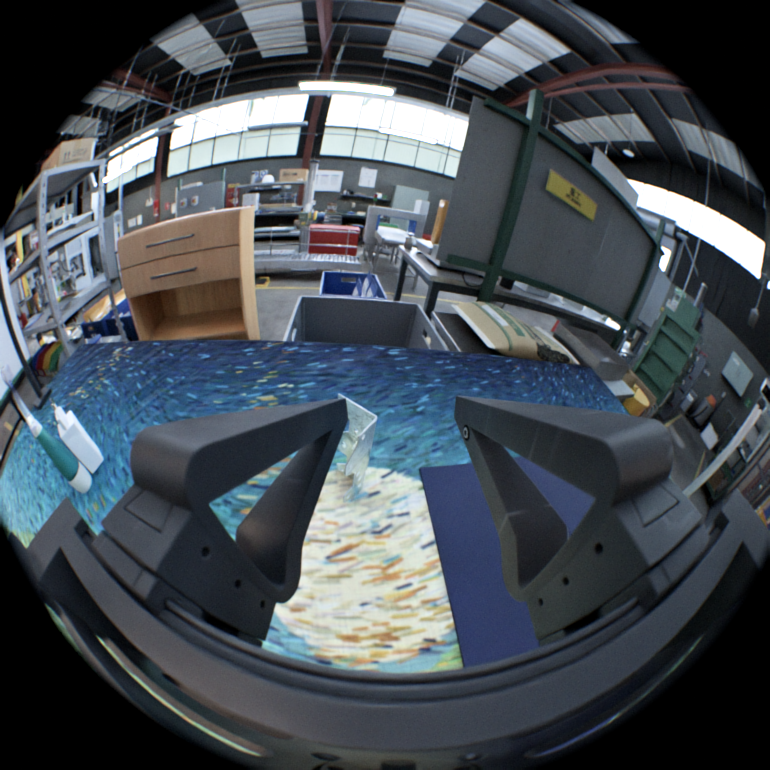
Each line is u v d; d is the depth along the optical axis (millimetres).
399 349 466
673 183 1674
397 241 2805
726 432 1488
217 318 1350
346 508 223
